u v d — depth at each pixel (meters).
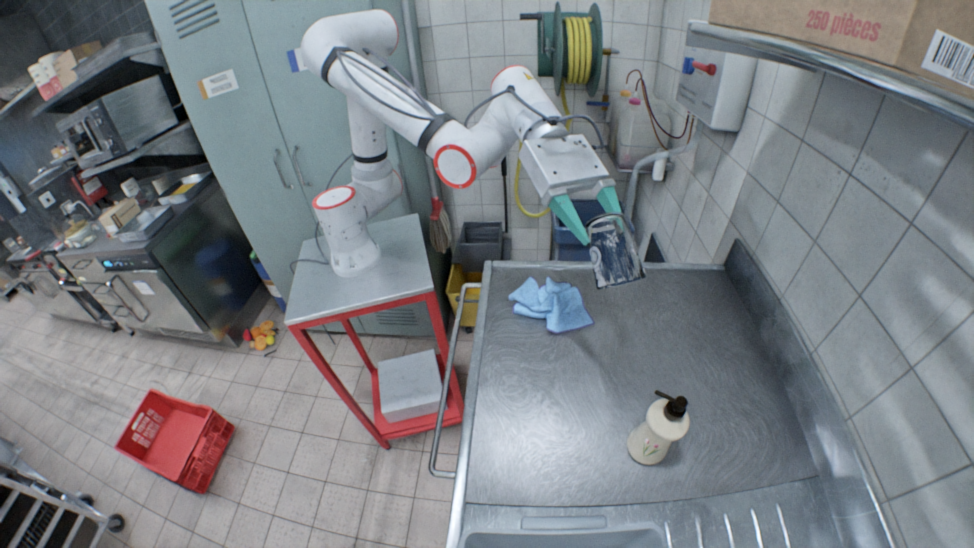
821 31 0.217
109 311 1.688
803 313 0.549
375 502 1.237
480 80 1.372
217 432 1.330
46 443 1.220
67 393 1.526
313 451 1.400
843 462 0.383
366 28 0.573
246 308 1.953
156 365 1.756
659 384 0.624
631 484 0.490
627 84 1.319
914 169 0.286
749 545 0.382
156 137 1.253
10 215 2.102
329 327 1.867
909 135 0.284
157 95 1.182
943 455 0.224
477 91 1.408
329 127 1.064
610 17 1.132
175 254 1.391
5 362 1.703
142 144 1.155
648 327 0.730
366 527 1.157
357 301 0.830
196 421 1.459
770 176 0.642
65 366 1.711
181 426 1.428
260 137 1.086
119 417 1.440
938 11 0.116
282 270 1.574
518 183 1.719
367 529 1.151
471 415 0.601
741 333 0.690
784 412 0.535
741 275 0.766
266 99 0.985
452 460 1.376
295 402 1.594
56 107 1.149
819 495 0.407
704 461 0.499
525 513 0.476
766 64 0.585
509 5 1.141
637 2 1.072
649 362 0.663
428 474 1.331
